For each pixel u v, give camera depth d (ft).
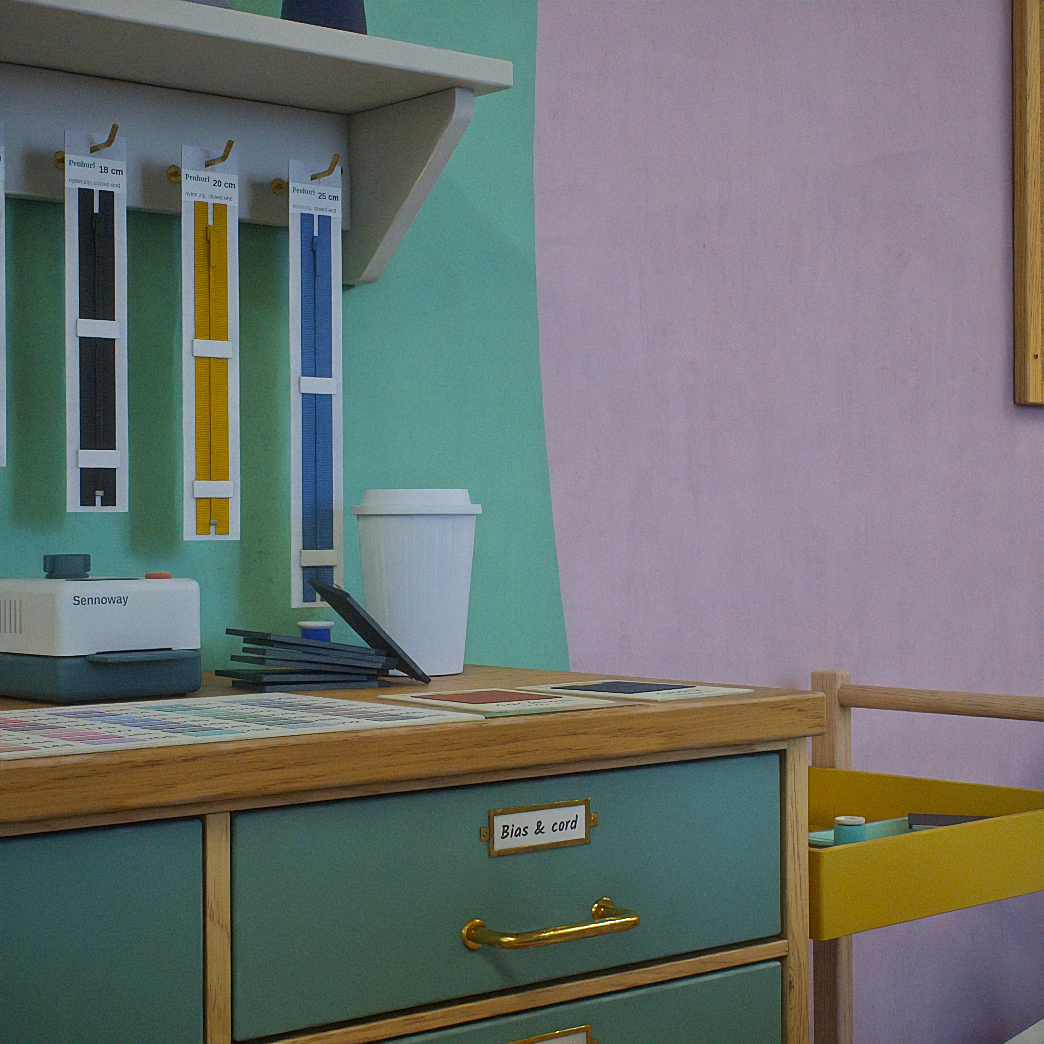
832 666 6.472
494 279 5.584
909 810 5.910
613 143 5.874
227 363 4.772
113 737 3.314
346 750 3.451
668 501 6.008
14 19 4.211
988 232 7.005
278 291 5.129
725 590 6.161
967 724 6.914
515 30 5.638
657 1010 3.977
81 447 4.527
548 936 3.640
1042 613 7.192
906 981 6.697
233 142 4.680
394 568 4.678
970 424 6.935
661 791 3.988
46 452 4.714
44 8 4.123
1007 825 5.100
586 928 3.700
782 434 6.328
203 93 4.925
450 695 4.089
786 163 6.347
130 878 3.232
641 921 3.951
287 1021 3.422
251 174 5.009
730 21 6.189
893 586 6.668
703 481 6.103
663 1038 3.987
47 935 3.139
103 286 4.564
